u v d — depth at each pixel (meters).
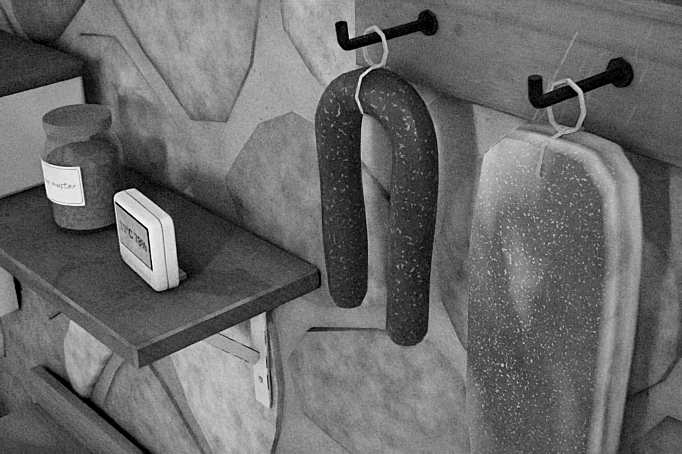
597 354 0.628
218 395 1.213
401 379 0.941
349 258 0.805
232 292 0.938
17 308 1.613
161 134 1.132
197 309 0.912
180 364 1.269
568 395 0.655
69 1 1.193
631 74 0.632
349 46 0.699
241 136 1.027
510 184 0.638
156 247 0.916
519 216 0.640
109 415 1.495
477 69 0.727
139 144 1.172
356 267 0.810
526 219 0.636
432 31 0.743
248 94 0.996
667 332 0.705
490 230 0.663
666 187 0.677
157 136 1.139
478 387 0.718
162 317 0.902
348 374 0.998
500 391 0.702
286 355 1.092
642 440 0.756
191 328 0.893
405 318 0.765
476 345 0.707
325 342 1.011
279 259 0.992
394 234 0.741
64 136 1.004
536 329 0.658
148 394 1.360
